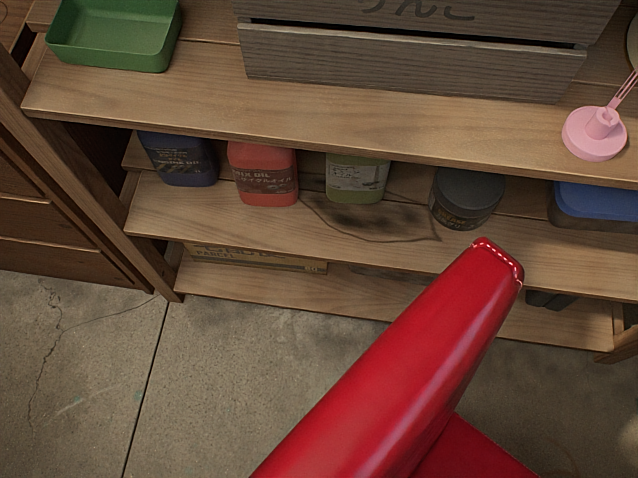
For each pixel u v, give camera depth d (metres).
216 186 1.032
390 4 0.533
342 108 0.651
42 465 1.273
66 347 1.386
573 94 0.655
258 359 1.368
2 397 1.337
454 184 0.926
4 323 1.413
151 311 1.421
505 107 0.648
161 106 0.655
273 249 0.979
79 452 1.284
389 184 1.030
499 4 0.518
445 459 0.868
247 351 1.376
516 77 0.606
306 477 0.365
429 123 0.640
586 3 0.505
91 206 0.908
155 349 1.383
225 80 0.670
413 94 0.658
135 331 1.400
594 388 1.328
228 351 1.377
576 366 1.350
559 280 0.948
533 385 1.333
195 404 1.325
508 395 1.324
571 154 0.621
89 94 0.664
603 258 0.964
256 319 1.409
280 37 0.592
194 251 1.289
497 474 0.852
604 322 1.283
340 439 0.375
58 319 1.416
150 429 1.303
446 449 0.878
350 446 0.373
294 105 0.653
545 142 0.628
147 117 0.649
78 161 0.814
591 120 0.602
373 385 0.390
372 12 0.544
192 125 0.644
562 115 0.643
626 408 1.308
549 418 1.302
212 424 1.306
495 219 0.997
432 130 0.636
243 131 0.639
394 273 1.339
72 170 0.801
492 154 0.622
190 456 1.278
